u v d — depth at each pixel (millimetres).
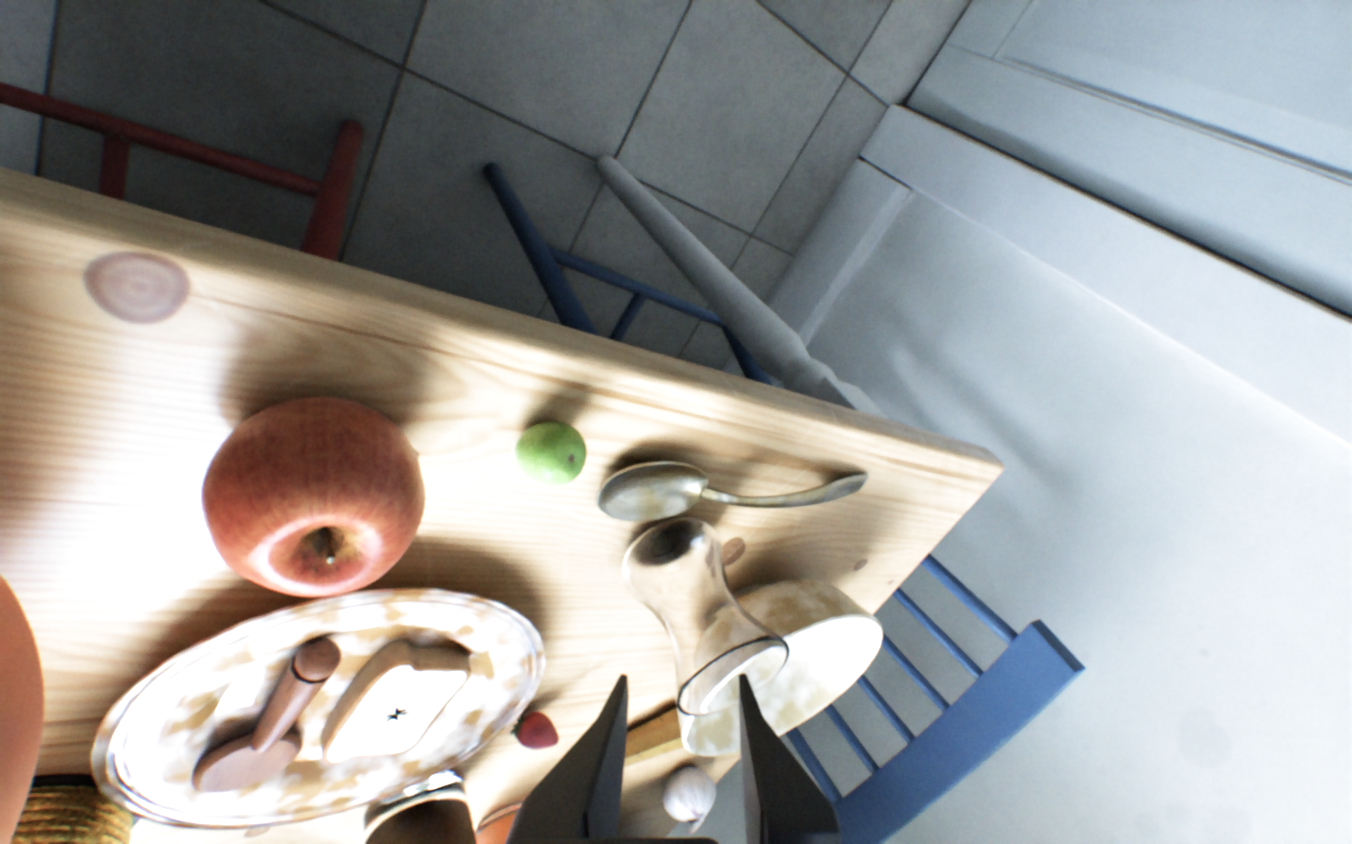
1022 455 887
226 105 744
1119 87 873
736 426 334
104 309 182
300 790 343
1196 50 805
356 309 213
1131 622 760
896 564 529
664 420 308
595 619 388
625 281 897
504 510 299
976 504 925
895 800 760
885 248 1116
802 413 353
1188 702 708
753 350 639
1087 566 804
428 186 892
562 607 366
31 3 628
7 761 153
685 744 406
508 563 323
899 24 1044
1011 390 912
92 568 229
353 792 364
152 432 209
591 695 445
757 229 1177
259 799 331
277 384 217
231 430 220
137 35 677
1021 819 814
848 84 1073
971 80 1041
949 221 1030
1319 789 621
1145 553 760
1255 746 661
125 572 236
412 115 831
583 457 269
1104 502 801
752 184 1114
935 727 749
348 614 276
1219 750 682
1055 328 880
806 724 1083
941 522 517
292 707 286
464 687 361
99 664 256
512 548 318
